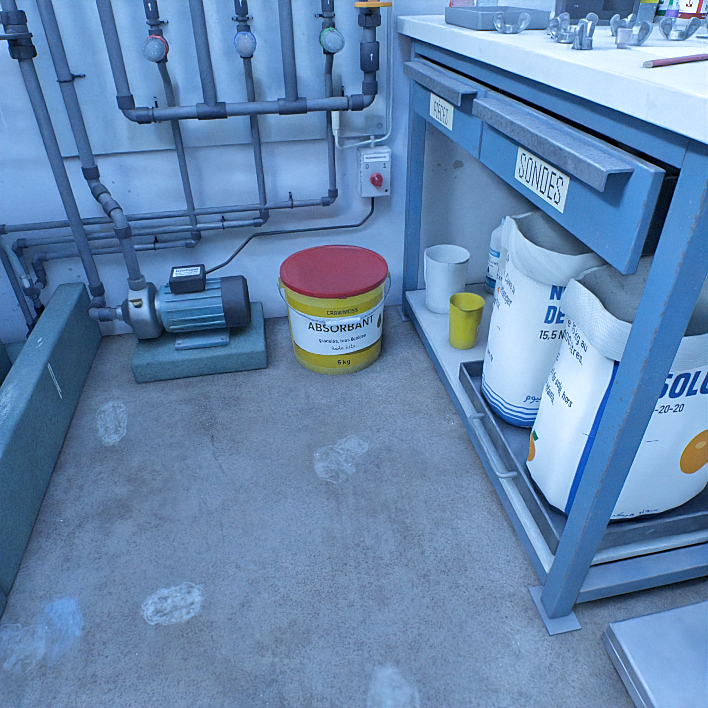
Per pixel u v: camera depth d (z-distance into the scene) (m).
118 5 1.220
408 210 1.557
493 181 1.646
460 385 1.318
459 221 1.703
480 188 1.652
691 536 0.954
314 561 1.042
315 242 1.658
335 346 1.459
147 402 1.438
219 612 0.959
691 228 0.517
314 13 1.301
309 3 1.287
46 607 0.967
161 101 1.351
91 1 1.206
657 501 0.919
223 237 1.596
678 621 0.848
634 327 0.620
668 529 0.928
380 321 1.513
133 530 1.105
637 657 0.804
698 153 0.495
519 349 1.043
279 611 0.960
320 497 1.170
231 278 1.492
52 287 1.588
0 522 0.982
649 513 0.941
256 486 1.198
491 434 1.138
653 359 0.608
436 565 1.031
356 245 1.688
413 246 1.624
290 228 1.618
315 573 1.021
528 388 1.078
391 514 1.130
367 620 0.944
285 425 1.358
